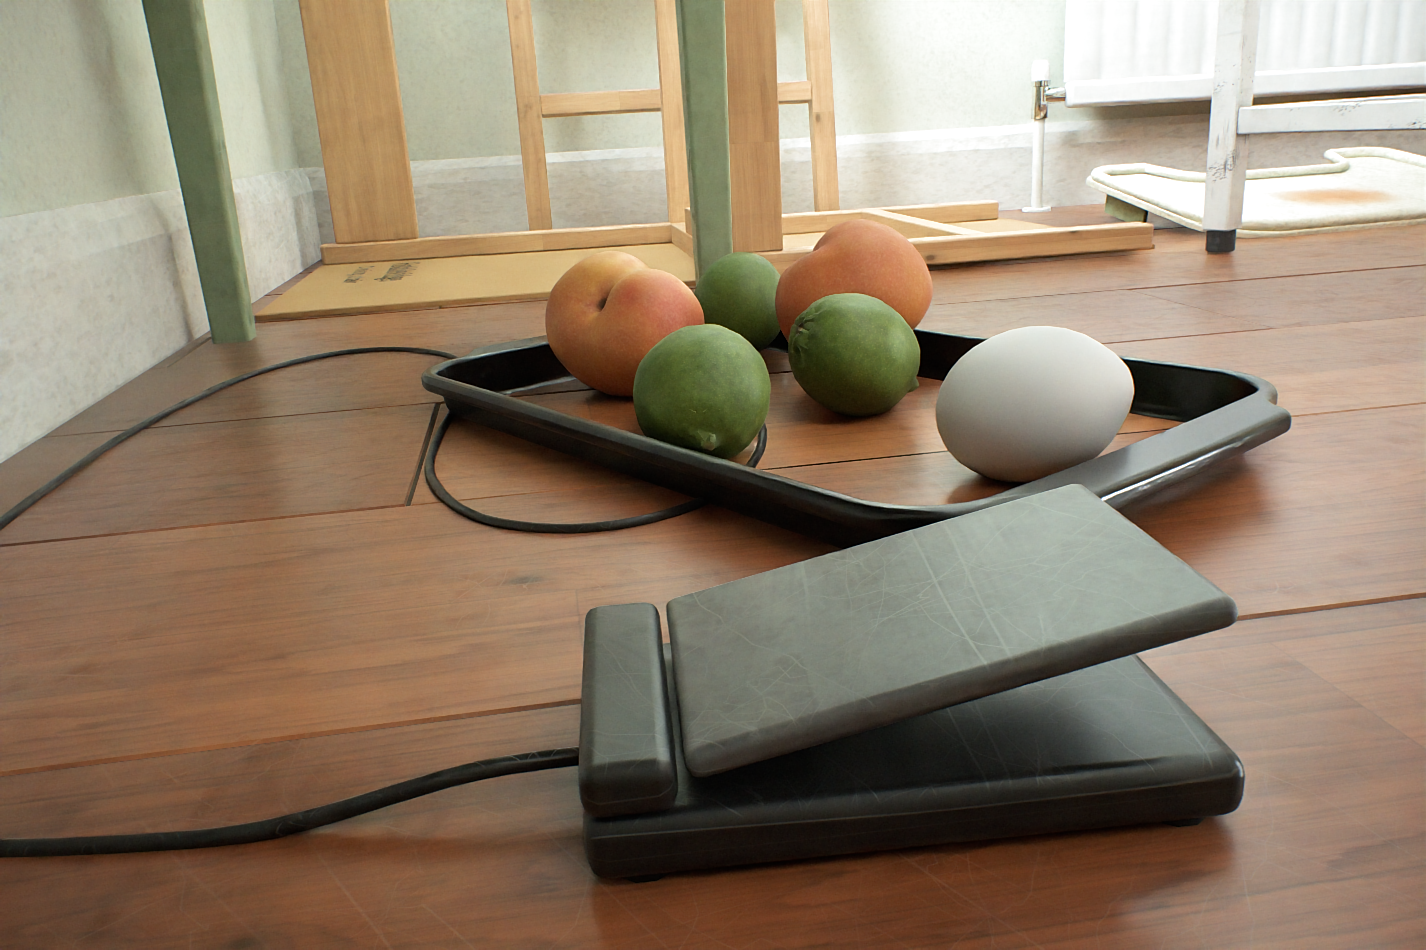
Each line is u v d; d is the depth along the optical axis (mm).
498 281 1136
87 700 323
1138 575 242
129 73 878
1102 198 1673
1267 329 734
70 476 549
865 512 371
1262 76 1584
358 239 1370
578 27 1504
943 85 1602
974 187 1637
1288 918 212
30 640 366
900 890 225
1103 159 1656
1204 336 721
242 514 479
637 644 273
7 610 391
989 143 1624
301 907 230
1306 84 1598
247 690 324
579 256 1316
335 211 1356
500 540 431
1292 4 1564
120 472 553
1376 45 1601
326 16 1294
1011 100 1624
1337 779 253
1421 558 368
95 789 277
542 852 243
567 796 263
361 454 560
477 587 388
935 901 221
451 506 470
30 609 391
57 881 243
